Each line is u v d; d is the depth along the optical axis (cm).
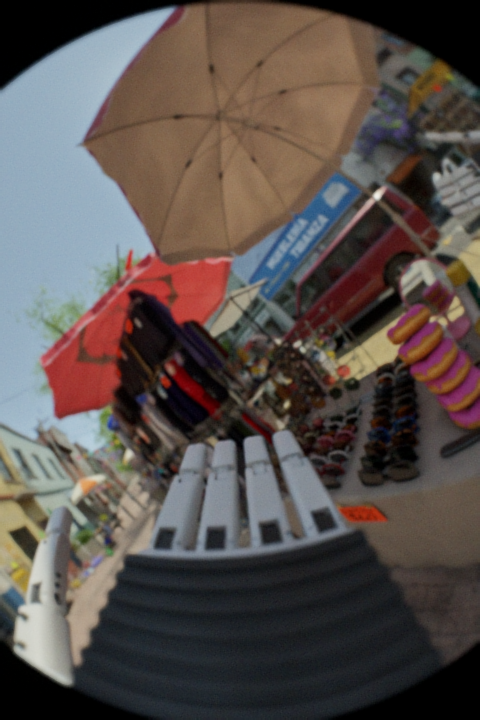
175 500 8.1
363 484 34.9
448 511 20.4
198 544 5.6
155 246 101.0
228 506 7.5
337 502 38.5
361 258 300.0
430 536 26.5
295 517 58.5
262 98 69.0
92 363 241.8
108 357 276.9
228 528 6.3
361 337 365.0
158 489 419.4
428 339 24.9
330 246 332.0
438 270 36.6
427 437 30.1
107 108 20.4
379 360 233.2
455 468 19.7
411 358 28.0
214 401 138.4
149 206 87.0
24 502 336.1
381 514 31.6
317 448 55.7
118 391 194.5
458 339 37.5
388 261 280.8
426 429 31.8
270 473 9.4
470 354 31.0
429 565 32.6
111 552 321.8
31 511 338.1
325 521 5.9
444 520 21.6
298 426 80.3
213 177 120.7
